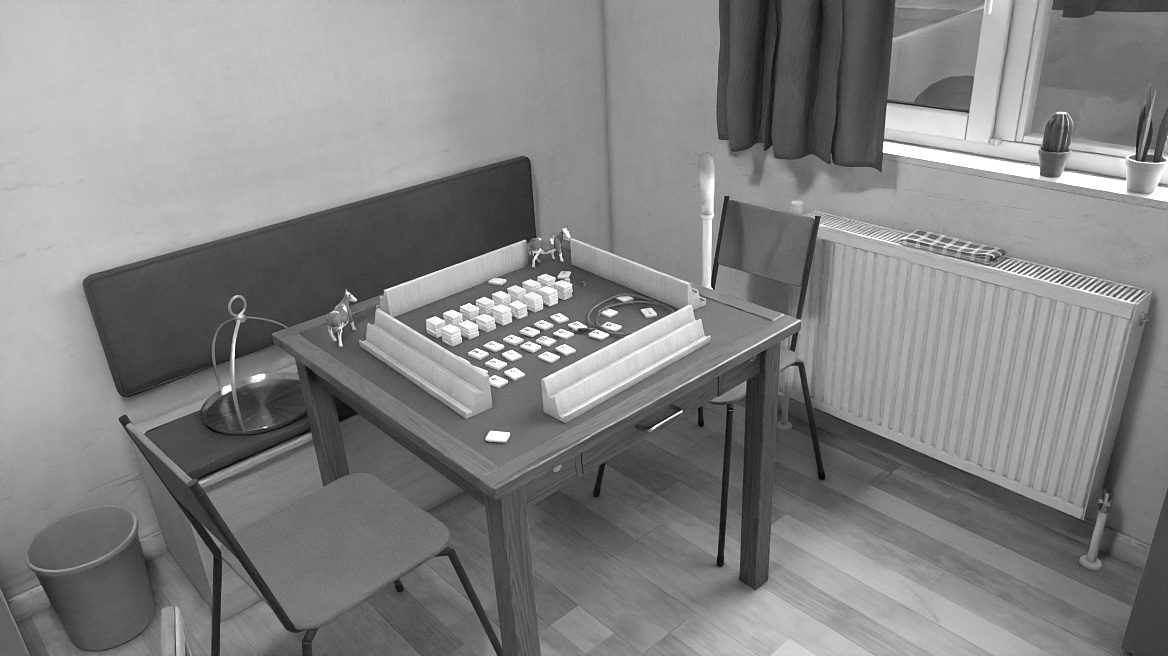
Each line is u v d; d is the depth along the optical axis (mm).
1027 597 2177
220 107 2261
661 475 2716
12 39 1922
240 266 2357
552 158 3070
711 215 2259
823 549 2374
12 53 1929
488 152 2877
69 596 2081
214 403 2331
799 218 2392
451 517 2583
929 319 2335
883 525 2450
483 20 2716
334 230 2510
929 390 2411
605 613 2204
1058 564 2275
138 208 2199
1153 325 2045
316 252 2491
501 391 1737
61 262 2117
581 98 3079
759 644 2087
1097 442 2104
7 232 2023
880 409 2554
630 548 2419
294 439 2232
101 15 2022
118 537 2285
